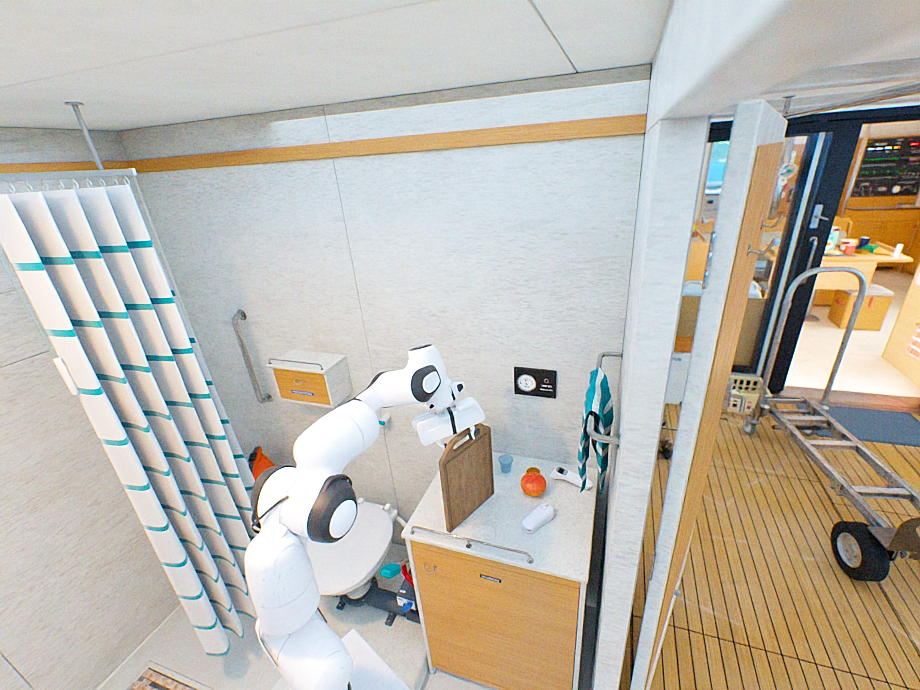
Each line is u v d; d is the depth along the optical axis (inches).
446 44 28.29
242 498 59.10
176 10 19.60
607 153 43.32
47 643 59.72
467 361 59.92
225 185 60.37
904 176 226.74
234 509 57.94
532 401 59.28
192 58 27.57
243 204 60.78
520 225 49.31
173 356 50.30
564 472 57.86
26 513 56.30
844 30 5.99
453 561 51.58
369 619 70.13
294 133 53.52
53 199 38.66
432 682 64.52
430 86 43.41
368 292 60.33
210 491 57.49
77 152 58.21
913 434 109.99
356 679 43.12
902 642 65.59
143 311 45.75
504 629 54.23
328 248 59.31
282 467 32.41
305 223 58.76
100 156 60.79
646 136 37.48
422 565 54.02
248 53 27.29
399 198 52.71
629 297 44.29
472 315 56.49
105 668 67.27
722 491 96.32
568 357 54.58
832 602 71.87
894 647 65.02
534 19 24.33
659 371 28.25
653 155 24.82
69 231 39.97
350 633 47.42
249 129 55.32
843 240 178.28
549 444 61.53
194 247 67.46
